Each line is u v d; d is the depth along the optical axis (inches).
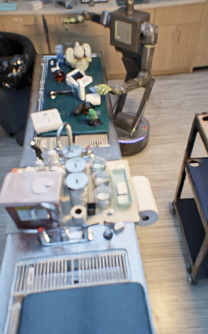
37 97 90.80
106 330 43.96
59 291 47.89
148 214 64.61
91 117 76.22
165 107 148.25
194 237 87.37
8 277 51.06
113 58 159.35
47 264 54.68
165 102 151.34
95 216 59.06
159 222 100.27
